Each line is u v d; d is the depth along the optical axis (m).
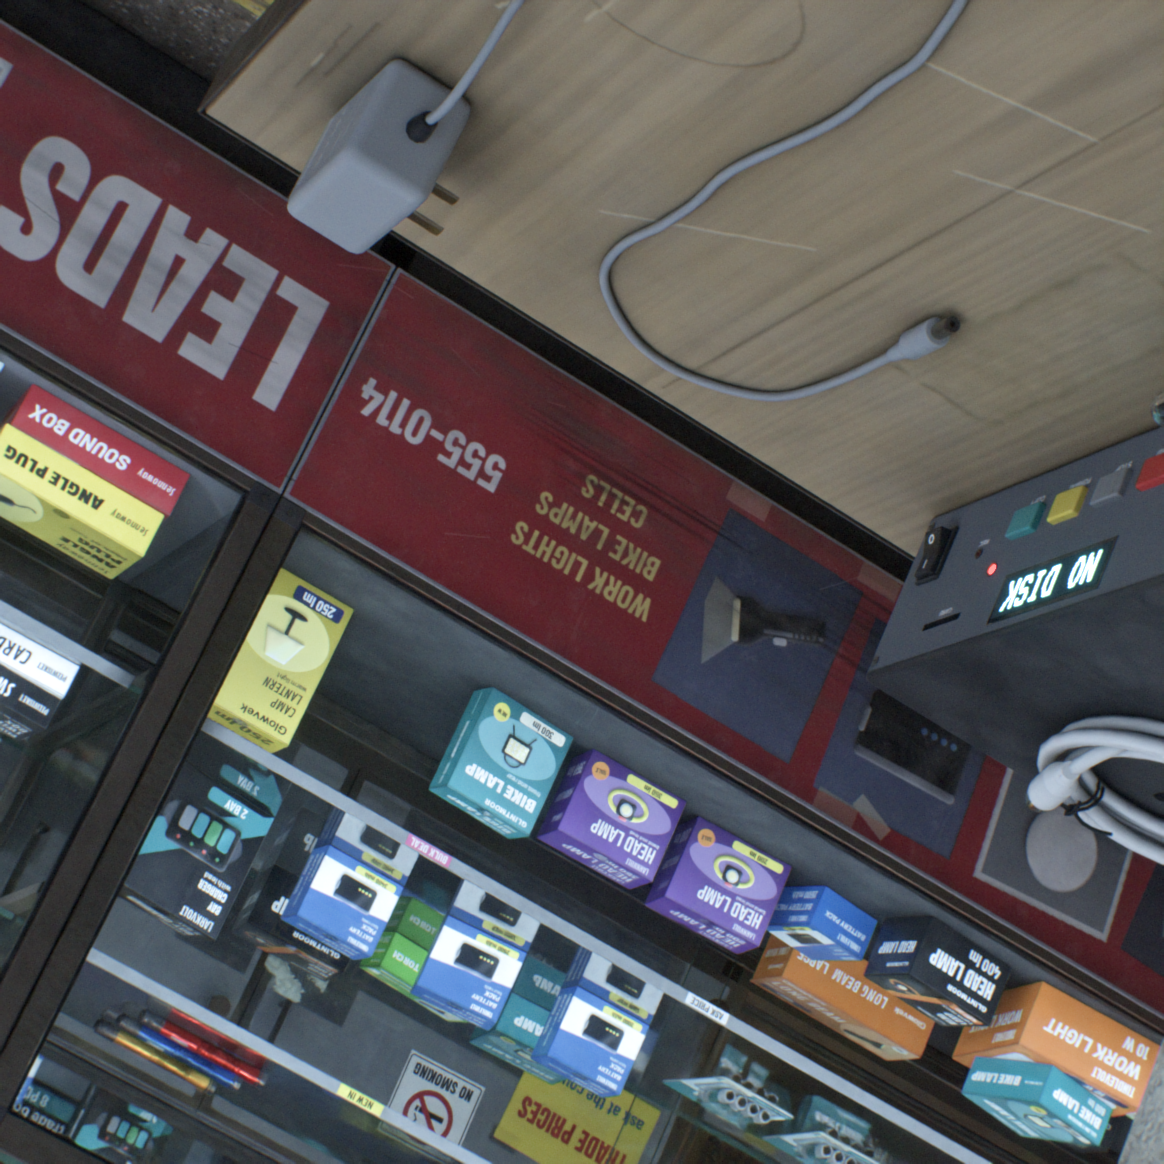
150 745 2.810
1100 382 1.046
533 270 1.146
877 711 3.106
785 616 3.085
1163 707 1.073
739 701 3.048
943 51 0.913
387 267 2.984
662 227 1.069
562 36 0.994
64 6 2.935
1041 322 1.027
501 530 2.982
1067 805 1.157
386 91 1.040
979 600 1.107
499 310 3.056
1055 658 1.075
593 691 2.991
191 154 2.926
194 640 2.843
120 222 2.886
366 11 1.031
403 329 2.979
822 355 1.111
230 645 2.856
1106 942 3.162
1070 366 1.045
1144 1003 3.168
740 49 0.957
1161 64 0.875
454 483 2.971
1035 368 1.056
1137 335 1.009
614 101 1.016
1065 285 1.000
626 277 1.121
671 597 3.040
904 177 0.983
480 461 2.986
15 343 2.828
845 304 1.071
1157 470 1.027
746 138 1.002
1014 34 0.891
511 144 1.070
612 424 3.048
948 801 3.120
